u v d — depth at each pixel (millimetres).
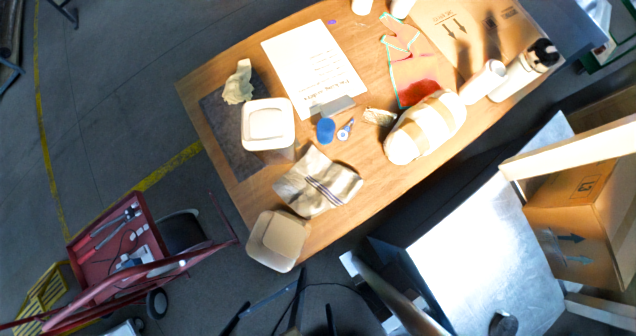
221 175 638
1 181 1458
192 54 1593
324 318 1317
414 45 675
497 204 659
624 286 364
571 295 585
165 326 1302
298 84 672
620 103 771
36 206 1422
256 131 449
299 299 796
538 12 905
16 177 1462
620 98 740
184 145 1483
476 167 1050
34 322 874
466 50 685
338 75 676
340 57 686
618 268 374
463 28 695
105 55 1621
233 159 640
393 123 658
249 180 635
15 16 1670
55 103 1564
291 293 1342
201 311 1322
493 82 523
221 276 1357
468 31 693
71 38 1677
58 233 1389
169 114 1519
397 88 672
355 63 688
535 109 1520
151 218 709
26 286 1313
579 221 456
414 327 457
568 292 605
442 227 651
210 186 1441
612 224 392
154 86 1557
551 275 618
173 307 1323
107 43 1642
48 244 1375
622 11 1814
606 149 330
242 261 1371
